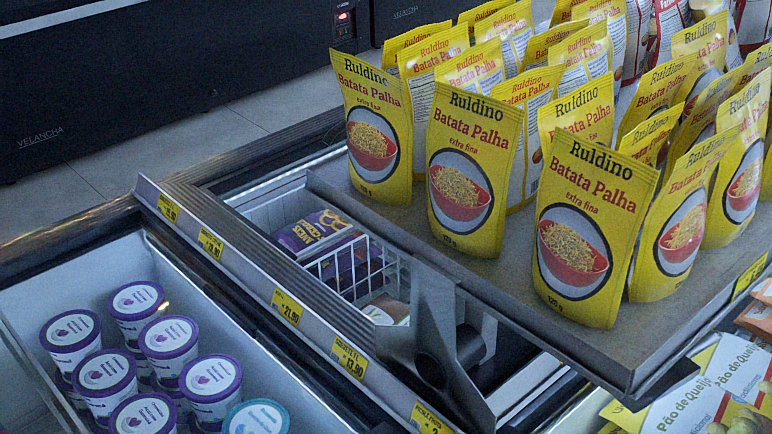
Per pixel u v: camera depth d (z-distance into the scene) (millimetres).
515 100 1025
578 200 870
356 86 1089
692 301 957
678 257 930
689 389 1403
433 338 1127
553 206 900
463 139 981
